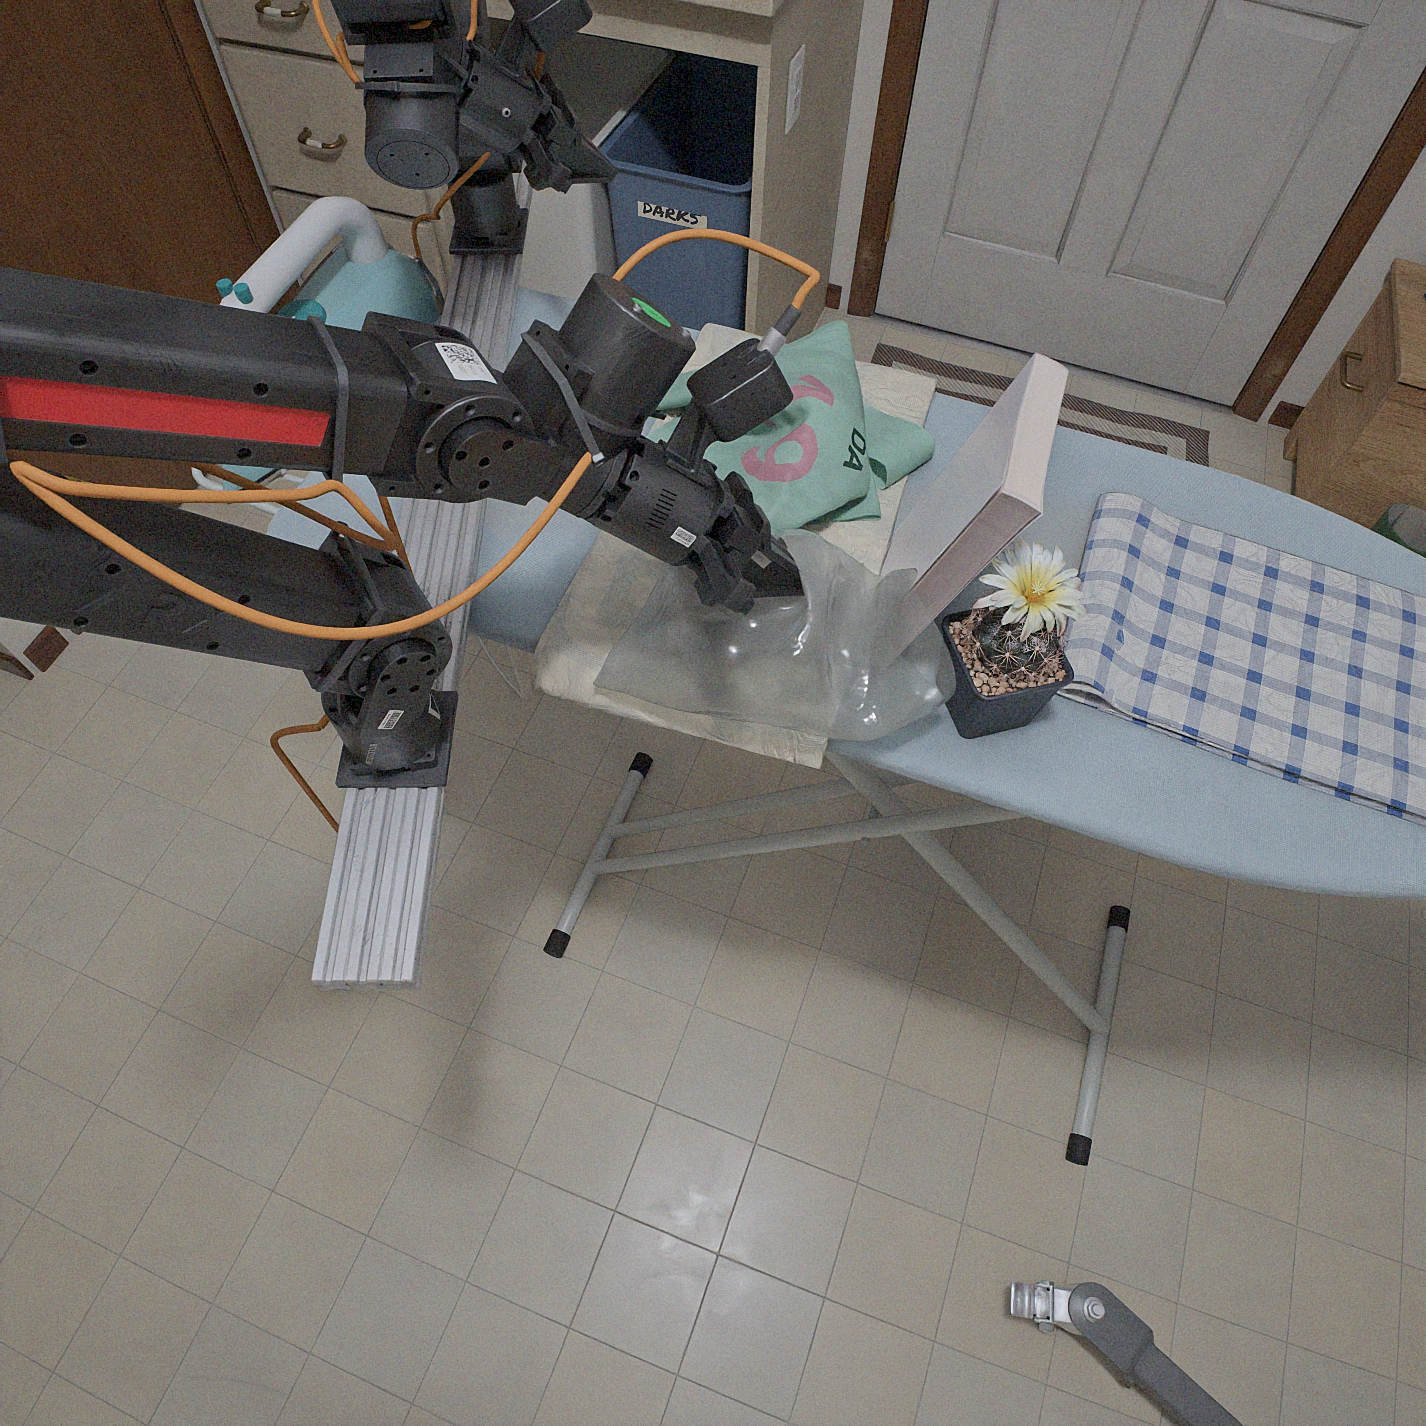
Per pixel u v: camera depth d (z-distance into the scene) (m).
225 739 1.673
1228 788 0.644
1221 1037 1.439
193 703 1.710
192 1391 1.177
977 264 2.110
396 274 0.846
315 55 1.584
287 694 1.723
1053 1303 1.170
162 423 0.354
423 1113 1.363
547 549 0.740
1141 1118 1.377
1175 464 0.803
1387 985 1.483
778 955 1.495
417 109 0.609
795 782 1.652
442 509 0.737
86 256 1.557
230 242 1.843
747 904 1.537
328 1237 1.276
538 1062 1.404
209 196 1.757
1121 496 0.764
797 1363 1.213
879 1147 1.352
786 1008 1.453
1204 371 2.118
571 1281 1.257
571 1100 1.378
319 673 0.503
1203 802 0.638
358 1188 1.309
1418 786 0.638
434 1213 1.296
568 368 0.455
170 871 1.544
